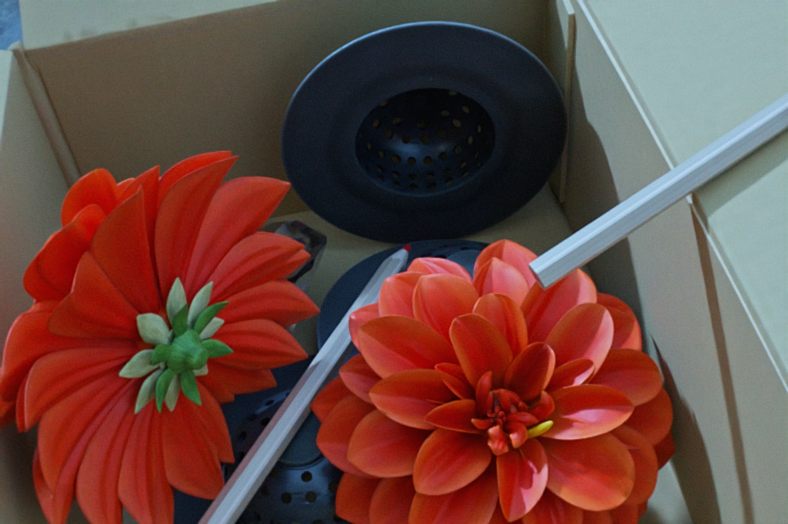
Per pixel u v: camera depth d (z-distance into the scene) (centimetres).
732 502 31.0
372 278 39.4
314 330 41.8
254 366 34.8
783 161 29.4
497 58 37.8
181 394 32.1
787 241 27.7
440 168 43.5
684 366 33.3
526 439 32.8
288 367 40.3
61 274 27.4
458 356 31.3
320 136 39.6
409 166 43.6
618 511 33.5
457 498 31.6
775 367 26.0
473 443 32.3
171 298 29.5
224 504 31.1
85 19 37.8
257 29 39.0
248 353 34.3
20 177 35.1
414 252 43.0
